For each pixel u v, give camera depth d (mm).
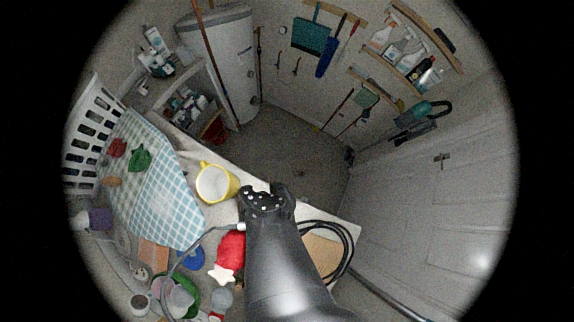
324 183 1287
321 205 1222
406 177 633
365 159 1155
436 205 347
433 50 228
